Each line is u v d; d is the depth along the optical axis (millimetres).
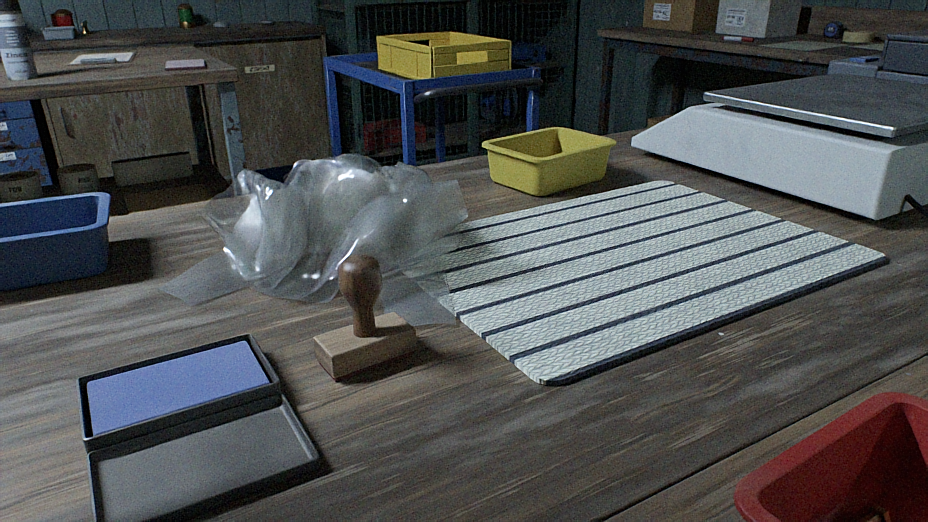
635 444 385
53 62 1931
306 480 360
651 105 4005
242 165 1897
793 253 621
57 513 340
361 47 4303
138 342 494
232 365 439
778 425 400
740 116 792
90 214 658
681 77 3710
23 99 1574
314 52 3718
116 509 338
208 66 1827
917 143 669
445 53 2065
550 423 403
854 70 1041
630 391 432
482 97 4602
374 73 2180
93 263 589
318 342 450
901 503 336
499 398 426
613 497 347
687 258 612
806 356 468
